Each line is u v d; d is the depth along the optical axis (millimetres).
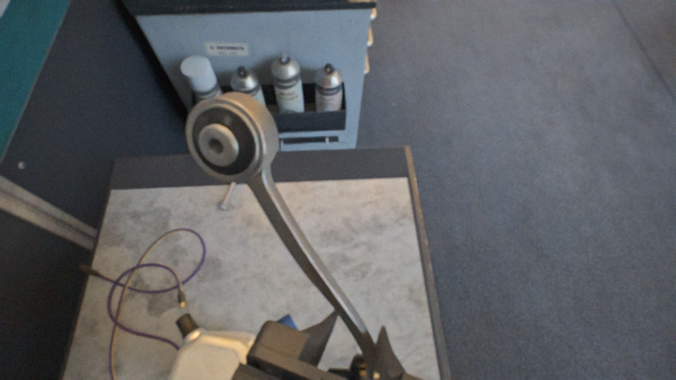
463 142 1655
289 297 523
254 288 528
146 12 710
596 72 1857
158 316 510
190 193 599
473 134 1676
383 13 2061
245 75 815
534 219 1482
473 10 2075
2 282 460
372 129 1688
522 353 1252
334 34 788
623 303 1329
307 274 235
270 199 212
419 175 1575
